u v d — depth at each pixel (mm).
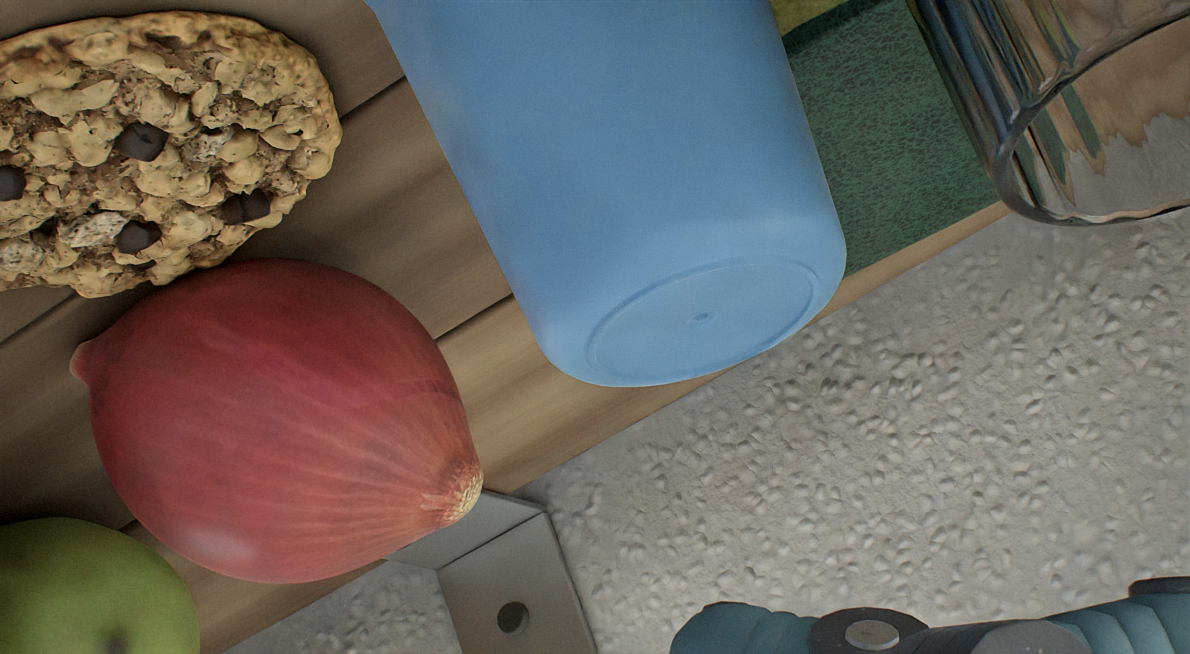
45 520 578
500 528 684
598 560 672
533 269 372
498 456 646
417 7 390
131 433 481
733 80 373
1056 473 605
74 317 516
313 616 721
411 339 490
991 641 192
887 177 501
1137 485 592
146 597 567
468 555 692
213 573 659
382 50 462
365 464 474
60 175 445
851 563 629
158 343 482
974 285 630
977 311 627
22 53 423
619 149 365
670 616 655
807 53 447
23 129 435
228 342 475
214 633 697
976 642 192
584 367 382
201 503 476
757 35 382
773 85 378
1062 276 617
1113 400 601
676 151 365
